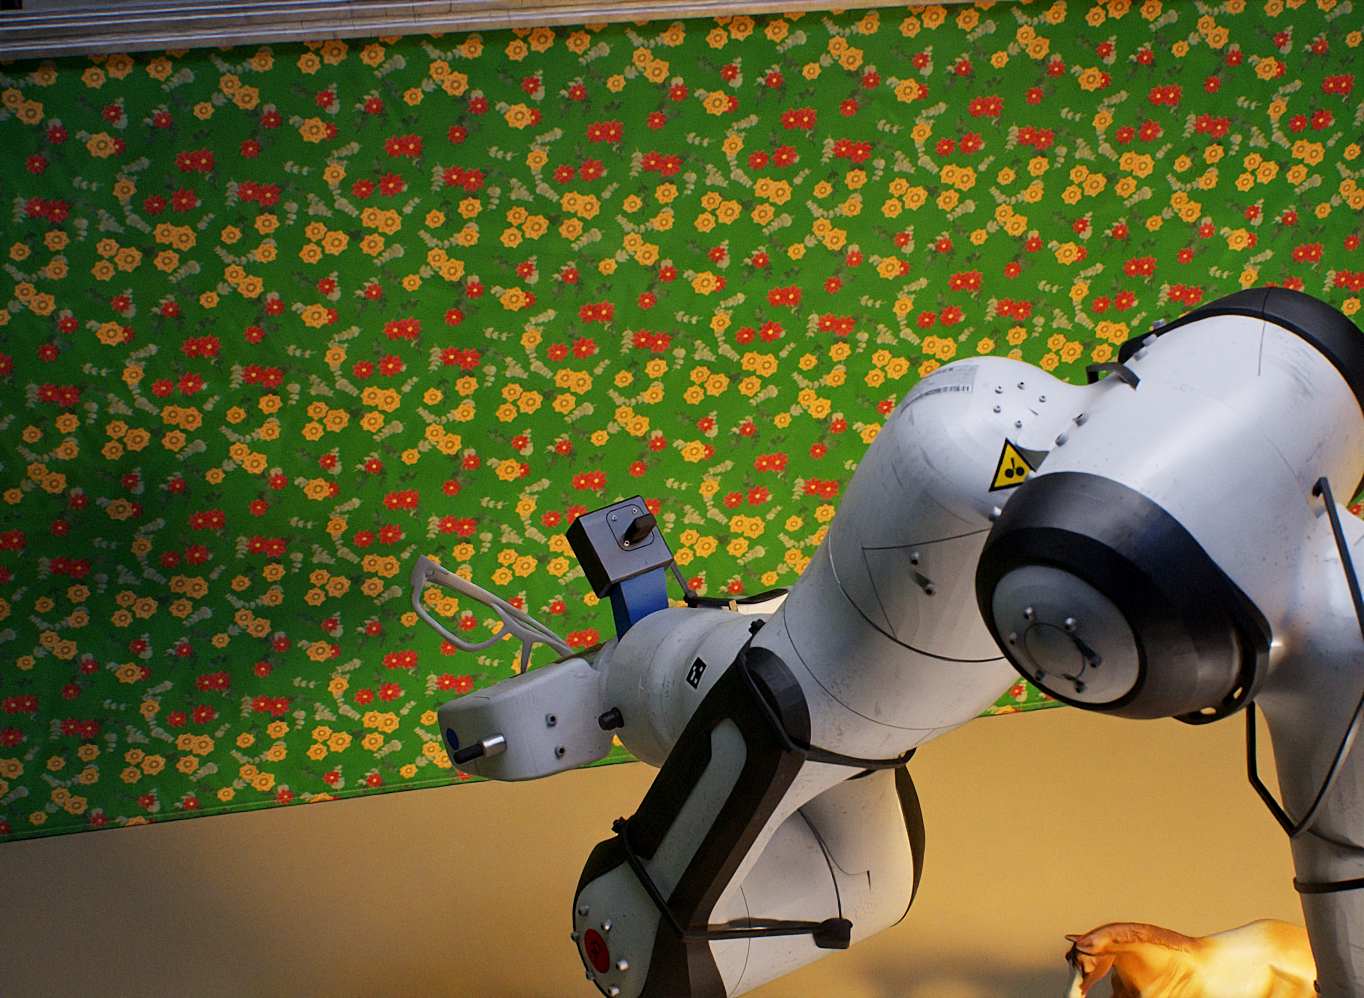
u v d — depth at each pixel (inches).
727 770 55.46
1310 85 78.65
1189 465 47.10
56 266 70.77
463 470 77.24
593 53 72.00
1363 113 79.64
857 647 53.40
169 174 70.38
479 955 76.73
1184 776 85.27
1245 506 47.22
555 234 74.34
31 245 70.28
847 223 76.70
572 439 77.73
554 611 80.49
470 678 80.84
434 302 74.35
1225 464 47.31
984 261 78.58
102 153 69.58
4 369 71.79
